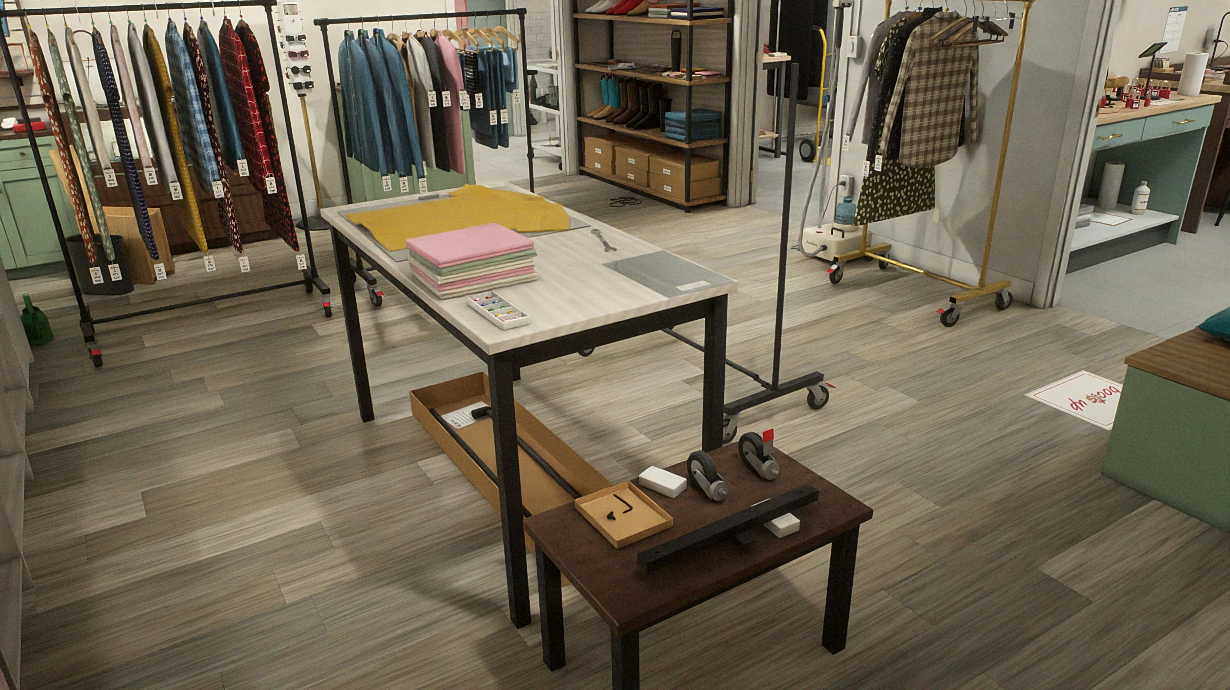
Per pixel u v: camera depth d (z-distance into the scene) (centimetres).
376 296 462.0
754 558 192.6
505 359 205.1
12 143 497.2
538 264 250.9
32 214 514.8
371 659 228.4
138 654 232.1
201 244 406.0
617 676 185.7
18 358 359.5
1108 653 224.2
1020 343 403.8
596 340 219.3
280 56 596.5
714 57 615.5
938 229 486.7
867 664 222.7
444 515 287.8
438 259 222.0
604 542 199.3
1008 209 446.4
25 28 515.7
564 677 221.1
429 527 281.8
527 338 204.0
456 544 273.2
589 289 230.6
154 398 372.6
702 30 619.8
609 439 331.2
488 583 255.5
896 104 409.0
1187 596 243.2
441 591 252.7
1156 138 528.2
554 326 207.5
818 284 483.4
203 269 534.2
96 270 384.0
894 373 377.9
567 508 212.1
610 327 220.3
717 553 194.6
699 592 184.3
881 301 457.3
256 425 348.2
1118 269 494.4
